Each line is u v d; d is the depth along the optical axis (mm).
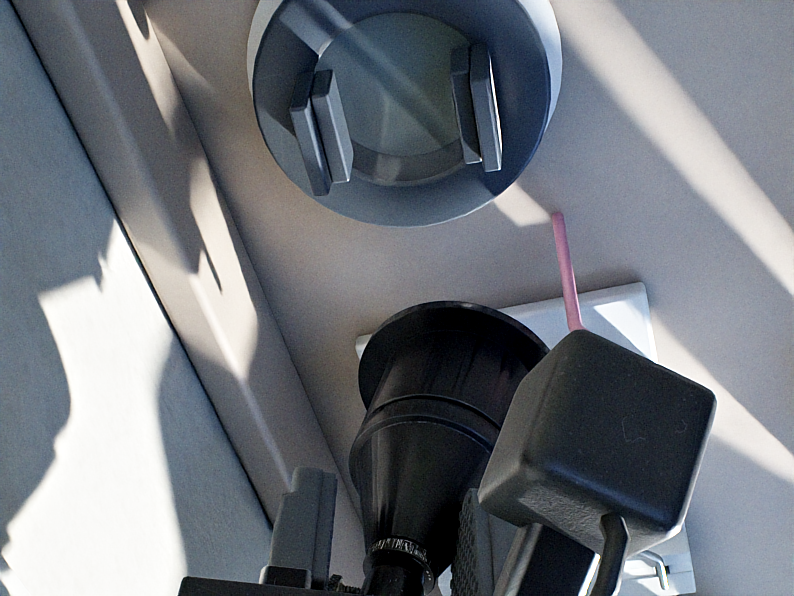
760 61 327
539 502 153
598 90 336
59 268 285
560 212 366
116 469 297
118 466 299
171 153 329
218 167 363
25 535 250
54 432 269
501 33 303
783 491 446
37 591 251
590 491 146
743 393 413
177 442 339
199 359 354
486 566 256
